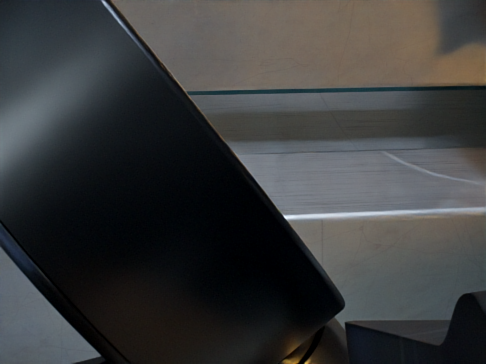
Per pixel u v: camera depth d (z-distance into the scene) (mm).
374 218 414
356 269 430
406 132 469
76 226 131
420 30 428
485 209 421
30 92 131
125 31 131
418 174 433
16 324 422
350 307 445
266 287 143
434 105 485
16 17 133
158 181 132
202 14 408
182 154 132
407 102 485
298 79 435
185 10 406
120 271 134
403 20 424
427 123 475
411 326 150
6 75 132
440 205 420
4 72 132
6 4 134
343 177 428
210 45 418
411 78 443
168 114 131
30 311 419
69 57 131
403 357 139
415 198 422
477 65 444
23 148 130
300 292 148
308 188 421
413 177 431
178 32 412
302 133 462
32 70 131
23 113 131
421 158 441
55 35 132
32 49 132
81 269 132
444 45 434
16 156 130
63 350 436
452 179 432
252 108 472
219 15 410
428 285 443
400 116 477
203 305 140
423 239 425
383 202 419
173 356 142
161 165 132
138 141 131
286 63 429
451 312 456
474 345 108
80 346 436
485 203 423
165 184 132
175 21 409
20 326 423
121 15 132
